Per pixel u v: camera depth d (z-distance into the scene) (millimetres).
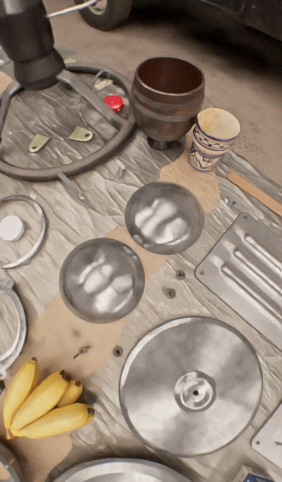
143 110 307
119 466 233
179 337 302
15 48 265
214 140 310
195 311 328
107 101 457
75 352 306
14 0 207
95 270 314
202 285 342
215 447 246
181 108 290
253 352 295
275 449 245
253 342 311
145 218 349
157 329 309
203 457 250
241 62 1799
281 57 1891
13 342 307
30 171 380
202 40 1922
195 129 333
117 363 301
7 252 356
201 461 248
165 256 358
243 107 1565
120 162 418
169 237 341
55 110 470
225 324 311
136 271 329
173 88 364
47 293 334
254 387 276
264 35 2059
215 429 254
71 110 469
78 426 218
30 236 366
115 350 305
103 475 227
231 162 422
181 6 2261
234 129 329
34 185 401
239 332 307
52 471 238
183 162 421
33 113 467
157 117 306
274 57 1879
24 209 383
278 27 994
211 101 1575
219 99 1587
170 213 345
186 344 298
